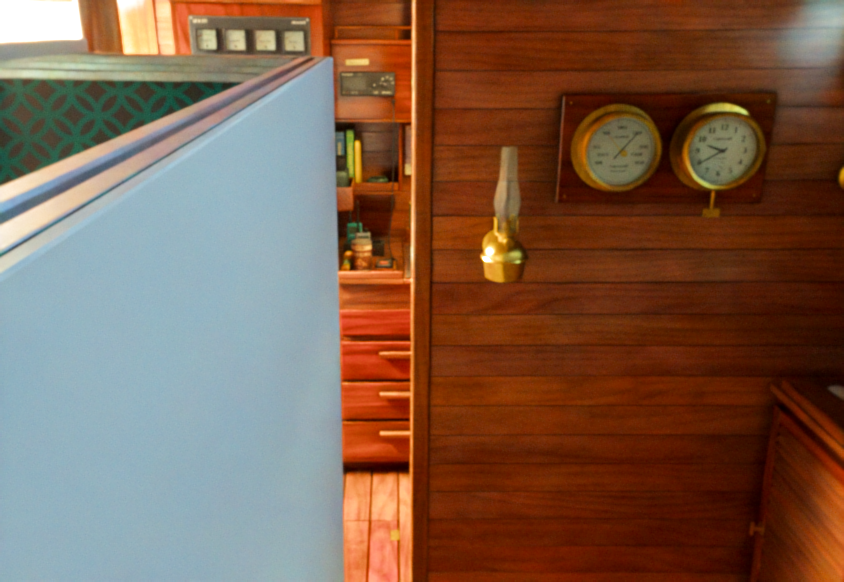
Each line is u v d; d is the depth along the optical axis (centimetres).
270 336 46.1
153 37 336.8
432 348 212.0
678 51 190.7
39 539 16.0
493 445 221.3
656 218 202.9
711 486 227.0
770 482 219.1
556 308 209.5
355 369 316.9
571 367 214.8
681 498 227.9
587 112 192.4
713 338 213.4
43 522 16.2
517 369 214.6
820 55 192.0
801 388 213.0
